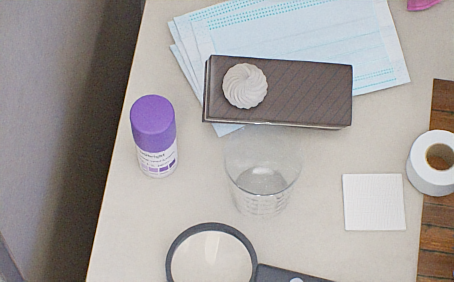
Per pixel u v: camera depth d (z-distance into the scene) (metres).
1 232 0.805
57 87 0.924
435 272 0.889
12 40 0.762
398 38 0.985
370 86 0.956
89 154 1.113
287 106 0.899
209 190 0.923
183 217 0.913
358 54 0.957
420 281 0.886
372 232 0.907
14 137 0.805
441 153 0.925
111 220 0.911
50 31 0.871
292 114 0.899
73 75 0.982
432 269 0.890
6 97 0.768
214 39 0.945
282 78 0.901
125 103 0.957
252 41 0.950
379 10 0.965
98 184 1.190
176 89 0.963
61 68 0.929
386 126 0.948
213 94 0.891
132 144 0.940
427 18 0.994
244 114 0.893
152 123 0.847
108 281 0.889
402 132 0.946
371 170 0.931
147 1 1.001
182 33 0.952
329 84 0.906
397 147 0.940
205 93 0.918
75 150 1.038
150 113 0.850
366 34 0.961
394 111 0.954
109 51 1.143
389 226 0.906
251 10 0.954
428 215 0.910
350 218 0.909
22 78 0.804
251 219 0.912
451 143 0.910
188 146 0.940
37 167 0.892
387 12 0.966
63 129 0.972
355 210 0.912
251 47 0.947
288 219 0.912
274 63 0.901
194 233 0.898
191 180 0.927
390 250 0.901
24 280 0.908
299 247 0.902
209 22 0.947
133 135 0.868
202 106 0.948
